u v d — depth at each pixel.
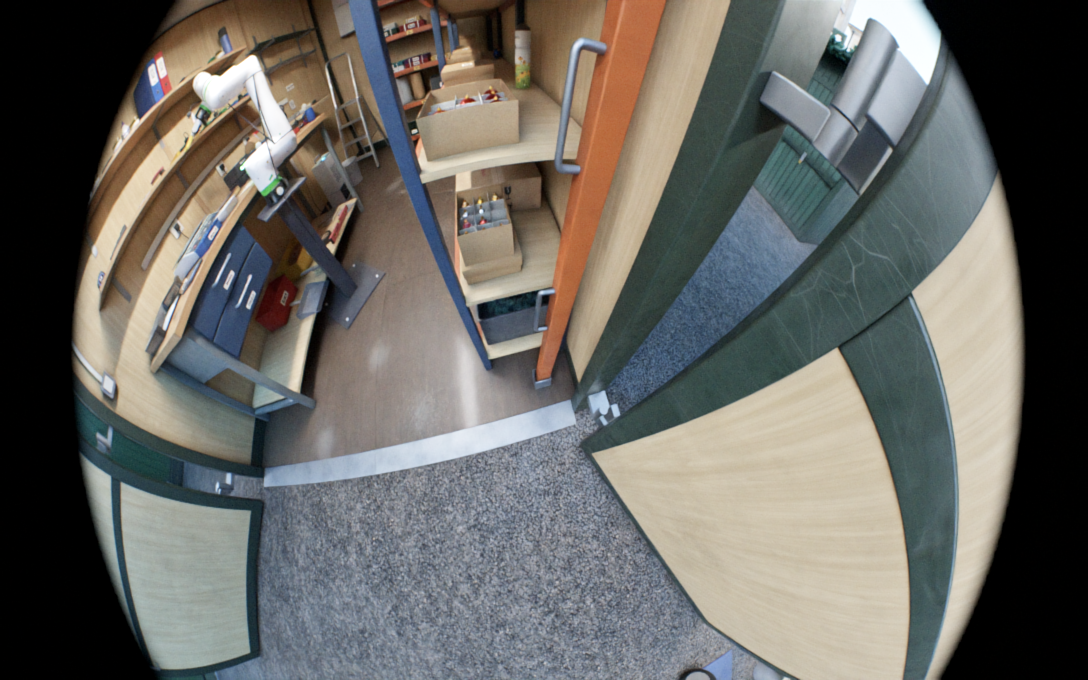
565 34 0.381
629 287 0.391
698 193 0.197
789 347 0.133
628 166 0.353
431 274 1.361
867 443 0.078
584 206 0.358
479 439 0.993
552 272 0.753
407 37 1.401
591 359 0.678
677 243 0.258
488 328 0.935
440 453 0.953
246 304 0.527
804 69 0.065
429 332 1.193
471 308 1.268
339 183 1.585
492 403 1.063
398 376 1.081
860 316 0.071
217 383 0.515
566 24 0.357
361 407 0.996
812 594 0.139
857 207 0.057
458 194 0.663
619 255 0.467
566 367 1.157
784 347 0.137
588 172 0.306
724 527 0.311
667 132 0.242
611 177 0.321
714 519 0.332
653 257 0.305
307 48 0.742
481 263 0.671
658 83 0.218
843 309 0.082
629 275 0.382
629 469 0.610
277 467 0.779
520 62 0.563
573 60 0.184
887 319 0.052
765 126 0.125
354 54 1.242
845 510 0.100
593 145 0.271
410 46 1.503
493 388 1.093
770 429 0.178
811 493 0.141
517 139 0.392
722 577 0.379
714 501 0.314
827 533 0.121
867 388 0.074
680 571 0.629
